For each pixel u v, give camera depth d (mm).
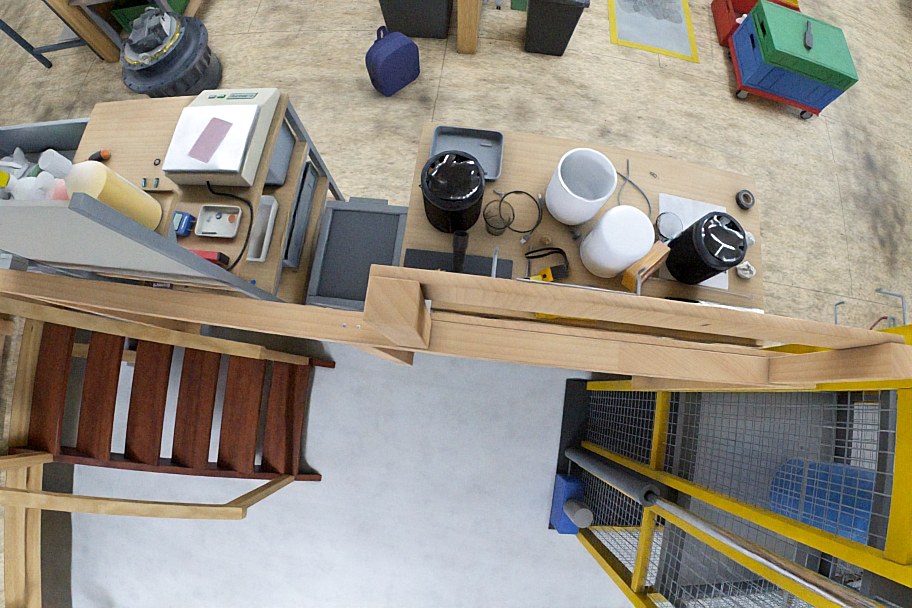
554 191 1055
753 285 1143
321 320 958
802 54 1688
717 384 1324
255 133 1058
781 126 2135
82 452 2154
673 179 1195
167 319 1819
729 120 2130
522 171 1192
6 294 1758
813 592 800
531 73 2154
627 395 3144
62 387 2040
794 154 2104
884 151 2137
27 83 2209
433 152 1184
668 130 2106
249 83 2148
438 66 2158
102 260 912
